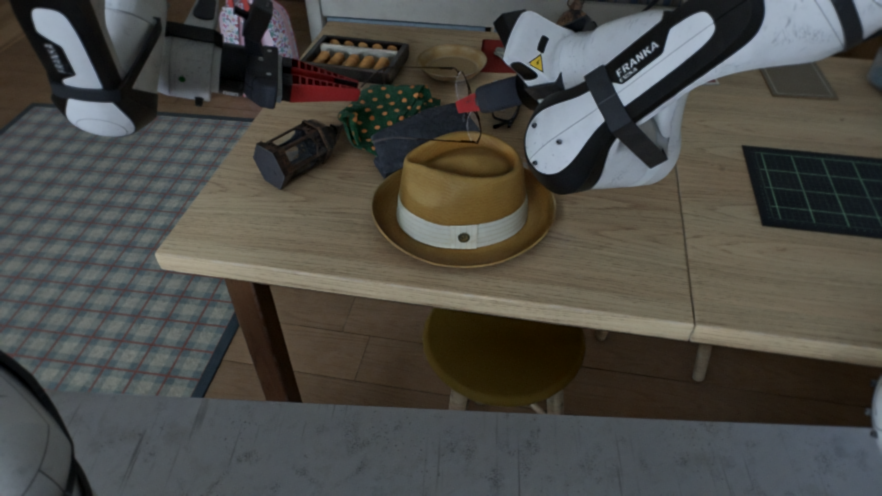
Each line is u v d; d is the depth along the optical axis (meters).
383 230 0.978
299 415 0.738
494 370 1.157
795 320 0.851
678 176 1.086
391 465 0.691
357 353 1.762
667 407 1.621
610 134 0.586
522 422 0.726
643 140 0.606
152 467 0.693
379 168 1.105
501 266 0.935
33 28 0.526
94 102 0.618
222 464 0.694
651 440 0.707
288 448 0.707
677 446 0.701
